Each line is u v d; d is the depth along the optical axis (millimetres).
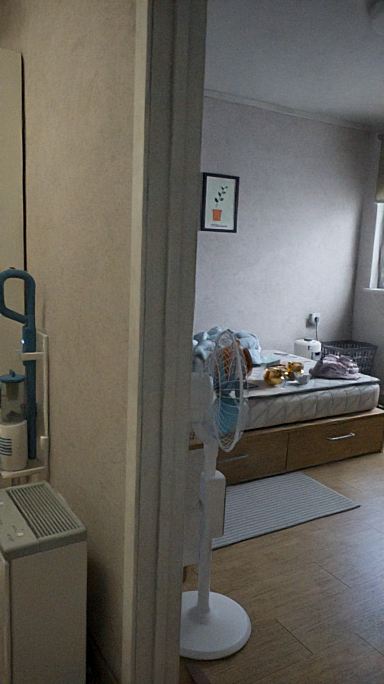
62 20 1538
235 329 4171
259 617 1864
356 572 2152
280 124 4054
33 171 1878
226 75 3366
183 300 1227
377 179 4469
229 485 2896
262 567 2159
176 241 1179
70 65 1502
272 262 4241
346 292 4712
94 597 1575
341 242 4579
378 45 2783
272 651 1708
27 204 1969
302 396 3095
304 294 4469
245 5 2392
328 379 3362
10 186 1939
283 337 4434
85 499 1596
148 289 1178
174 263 1186
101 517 1489
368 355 4465
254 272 4169
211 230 3883
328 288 4595
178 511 1324
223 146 3838
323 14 2449
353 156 4479
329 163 4361
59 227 1665
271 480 2966
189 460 1915
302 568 2164
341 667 1654
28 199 1954
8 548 1288
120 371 1319
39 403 1912
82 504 1622
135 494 1257
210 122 3753
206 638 1707
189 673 1589
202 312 3991
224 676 1600
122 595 1388
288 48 2876
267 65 3153
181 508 1327
